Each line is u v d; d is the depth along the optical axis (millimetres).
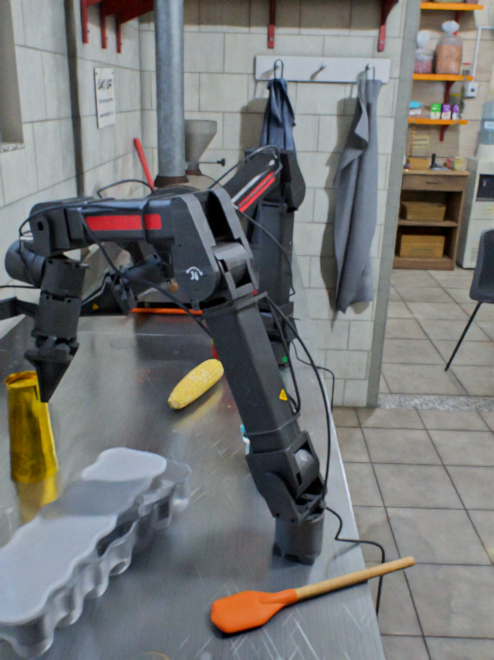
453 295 4925
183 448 1020
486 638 1785
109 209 746
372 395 3068
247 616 677
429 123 5392
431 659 1710
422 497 2407
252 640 664
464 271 5630
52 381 884
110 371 1293
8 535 810
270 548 799
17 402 883
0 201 1218
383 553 822
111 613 693
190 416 1121
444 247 5862
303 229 2795
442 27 5360
